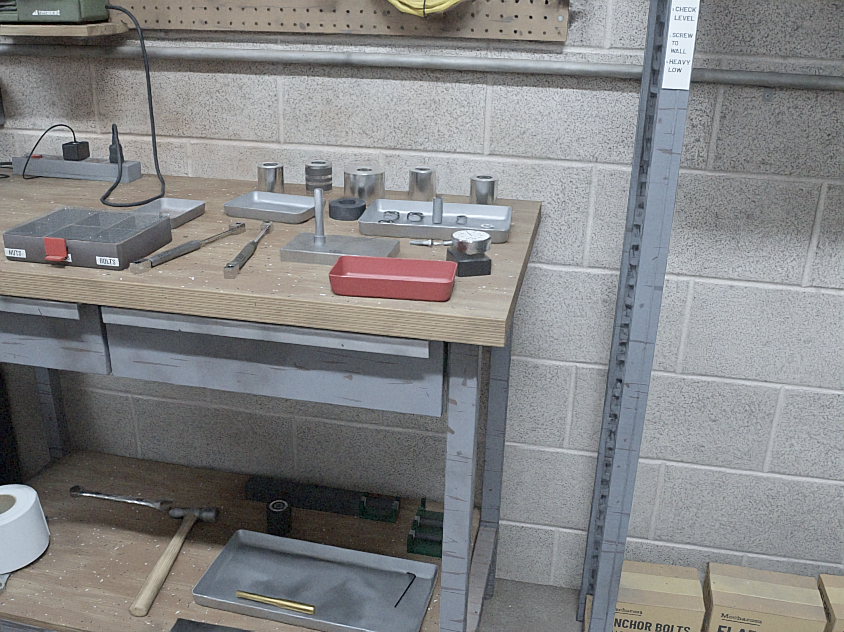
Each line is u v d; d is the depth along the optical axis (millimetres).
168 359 1147
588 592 1749
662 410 1644
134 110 1639
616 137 1466
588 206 1524
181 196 1501
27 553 1525
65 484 1804
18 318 1176
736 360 1573
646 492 1720
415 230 1271
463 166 1544
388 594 1504
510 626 1736
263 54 1510
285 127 1587
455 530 1154
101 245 1101
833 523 1658
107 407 1935
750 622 1520
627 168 1484
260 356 1114
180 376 1154
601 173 1495
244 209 1355
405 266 1096
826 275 1478
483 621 1749
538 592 1837
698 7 903
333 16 1466
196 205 1394
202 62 1573
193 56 1539
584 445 1709
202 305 1062
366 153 1573
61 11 1435
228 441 1896
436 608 1475
